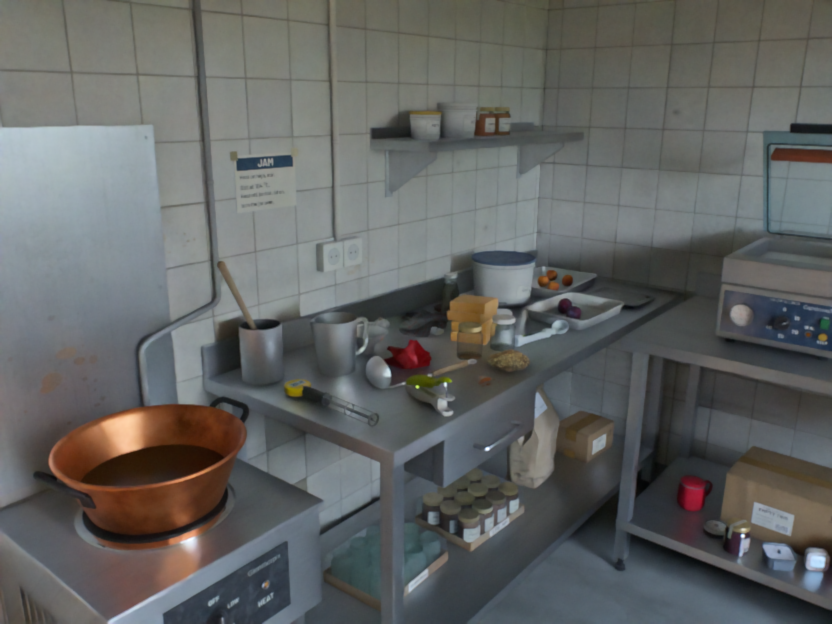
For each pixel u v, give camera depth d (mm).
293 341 2151
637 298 2680
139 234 1724
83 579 1342
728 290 2196
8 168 1472
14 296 1527
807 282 2054
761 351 2172
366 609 2037
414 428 1647
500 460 2886
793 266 2069
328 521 2461
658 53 2720
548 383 3346
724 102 2611
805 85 2439
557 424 2747
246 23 1851
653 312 2602
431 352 2145
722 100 2613
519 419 1975
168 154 1747
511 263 2540
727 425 2857
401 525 1658
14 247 1509
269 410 1785
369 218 2345
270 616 1557
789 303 2095
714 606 2357
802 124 2171
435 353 2137
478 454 1836
